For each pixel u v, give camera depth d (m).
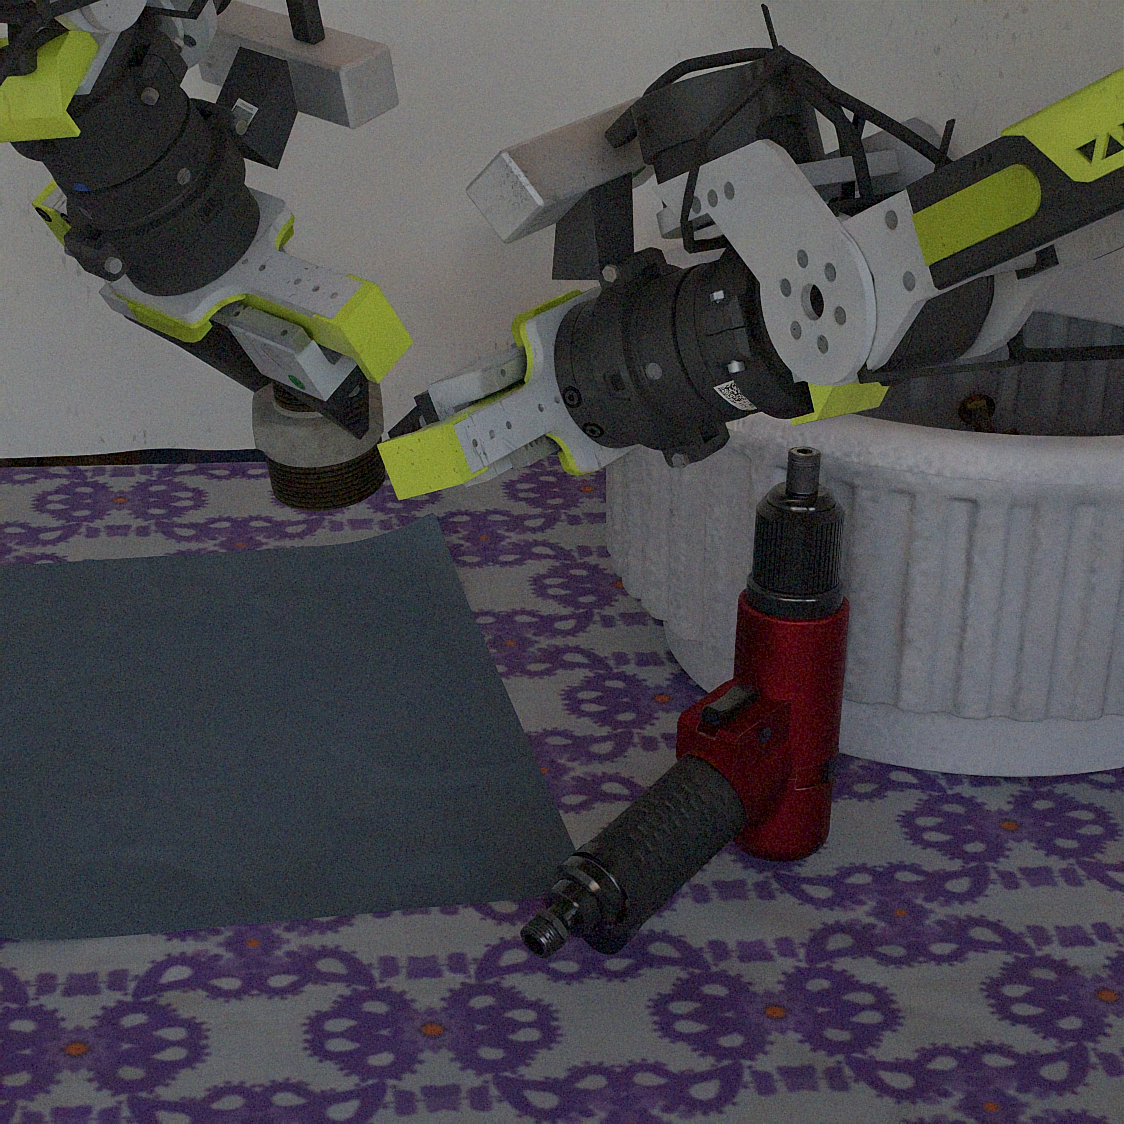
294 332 0.916
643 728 1.288
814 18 1.563
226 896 1.129
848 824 1.204
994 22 1.566
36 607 1.399
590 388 0.905
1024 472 1.140
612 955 1.094
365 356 0.905
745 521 1.215
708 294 0.871
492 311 1.604
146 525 1.509
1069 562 1.165
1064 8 1.574
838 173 0.845
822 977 1.083
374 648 1.363
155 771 1.232
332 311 0.897
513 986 1.071
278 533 1.503
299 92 0.943
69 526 1.504
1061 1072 1.025
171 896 1.128
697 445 0.910
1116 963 1.100
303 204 1.566
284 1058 1.019
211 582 1.435
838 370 0.802
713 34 1.545
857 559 1.179
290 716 1.288
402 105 1.547
